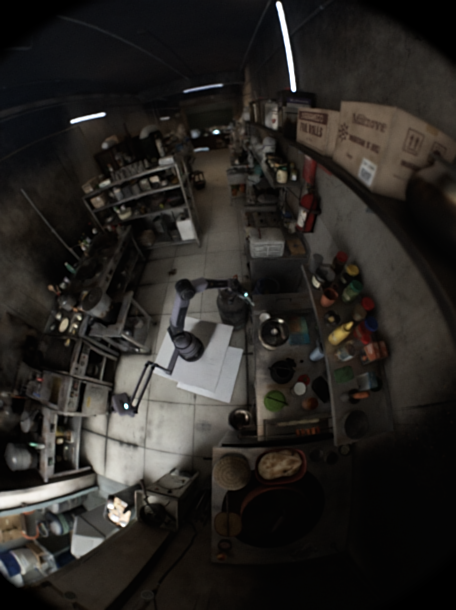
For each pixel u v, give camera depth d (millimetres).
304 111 472
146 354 2221
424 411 340
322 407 981
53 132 1083
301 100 627
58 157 1356
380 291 657
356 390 572
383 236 578
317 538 454
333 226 1026
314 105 690
